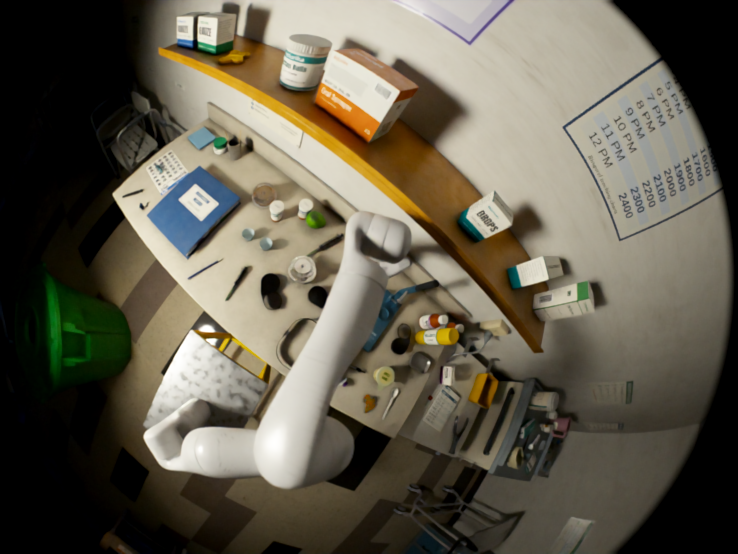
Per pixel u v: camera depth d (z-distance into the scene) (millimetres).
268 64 352
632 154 153
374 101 300
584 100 170
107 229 1054
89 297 678
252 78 324
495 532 760
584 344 580
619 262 317
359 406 736
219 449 219
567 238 407
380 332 822
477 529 1179
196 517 758
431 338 790
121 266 1092
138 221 561
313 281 789
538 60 175
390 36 282
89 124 617
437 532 1232
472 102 330
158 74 590
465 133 396
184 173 672
